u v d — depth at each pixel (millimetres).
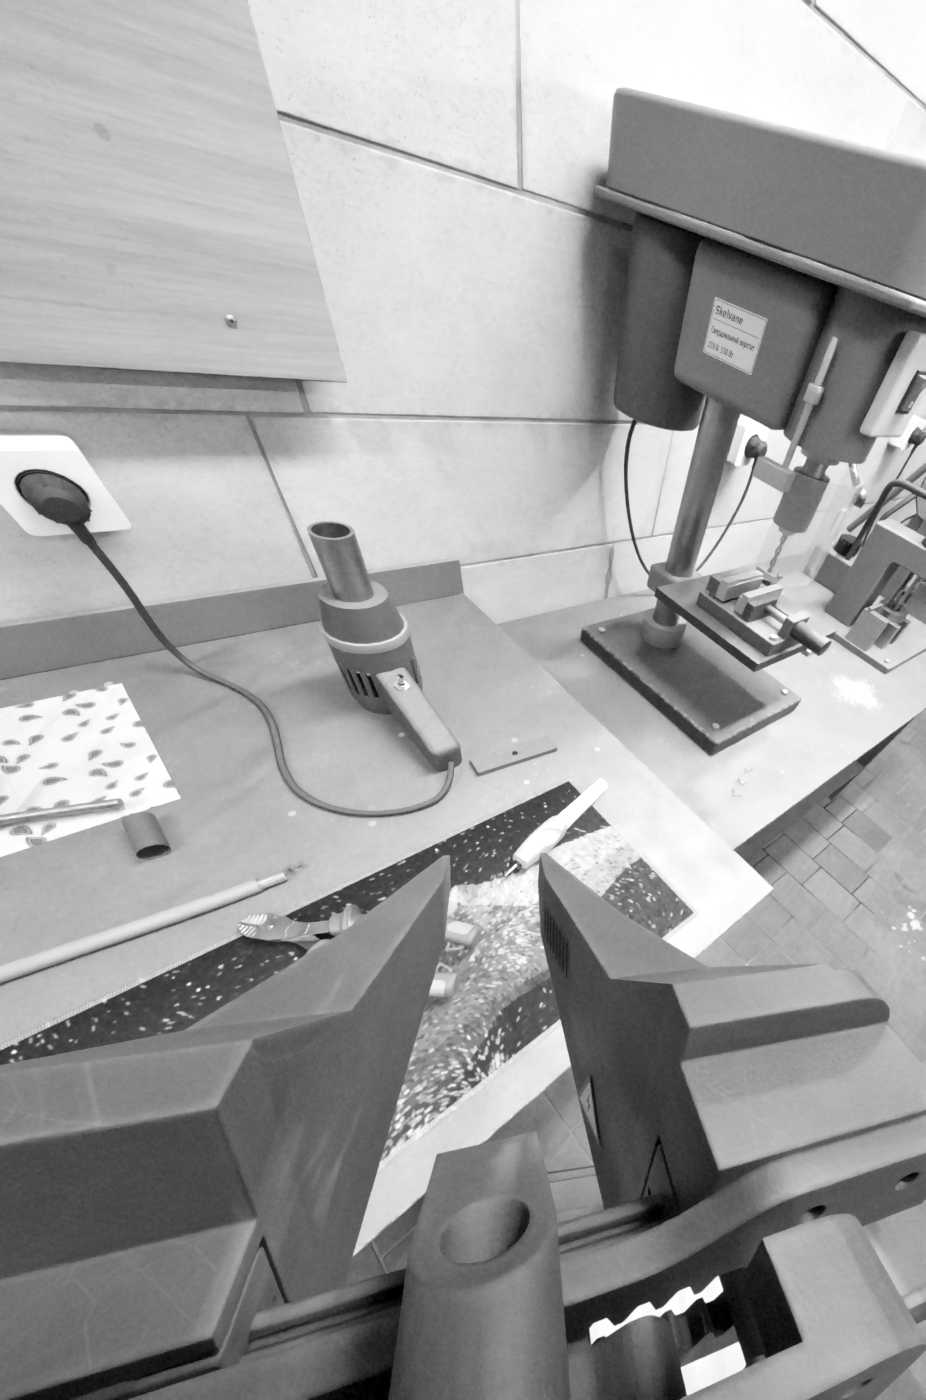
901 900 1633
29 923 360
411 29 367
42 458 378
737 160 393
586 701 767
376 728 546
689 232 483
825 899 1565
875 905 1595
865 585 1024
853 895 1603
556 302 555
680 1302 320
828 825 1777
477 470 636
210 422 449
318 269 424
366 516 591
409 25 365
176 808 438
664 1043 54
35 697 475
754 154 383
